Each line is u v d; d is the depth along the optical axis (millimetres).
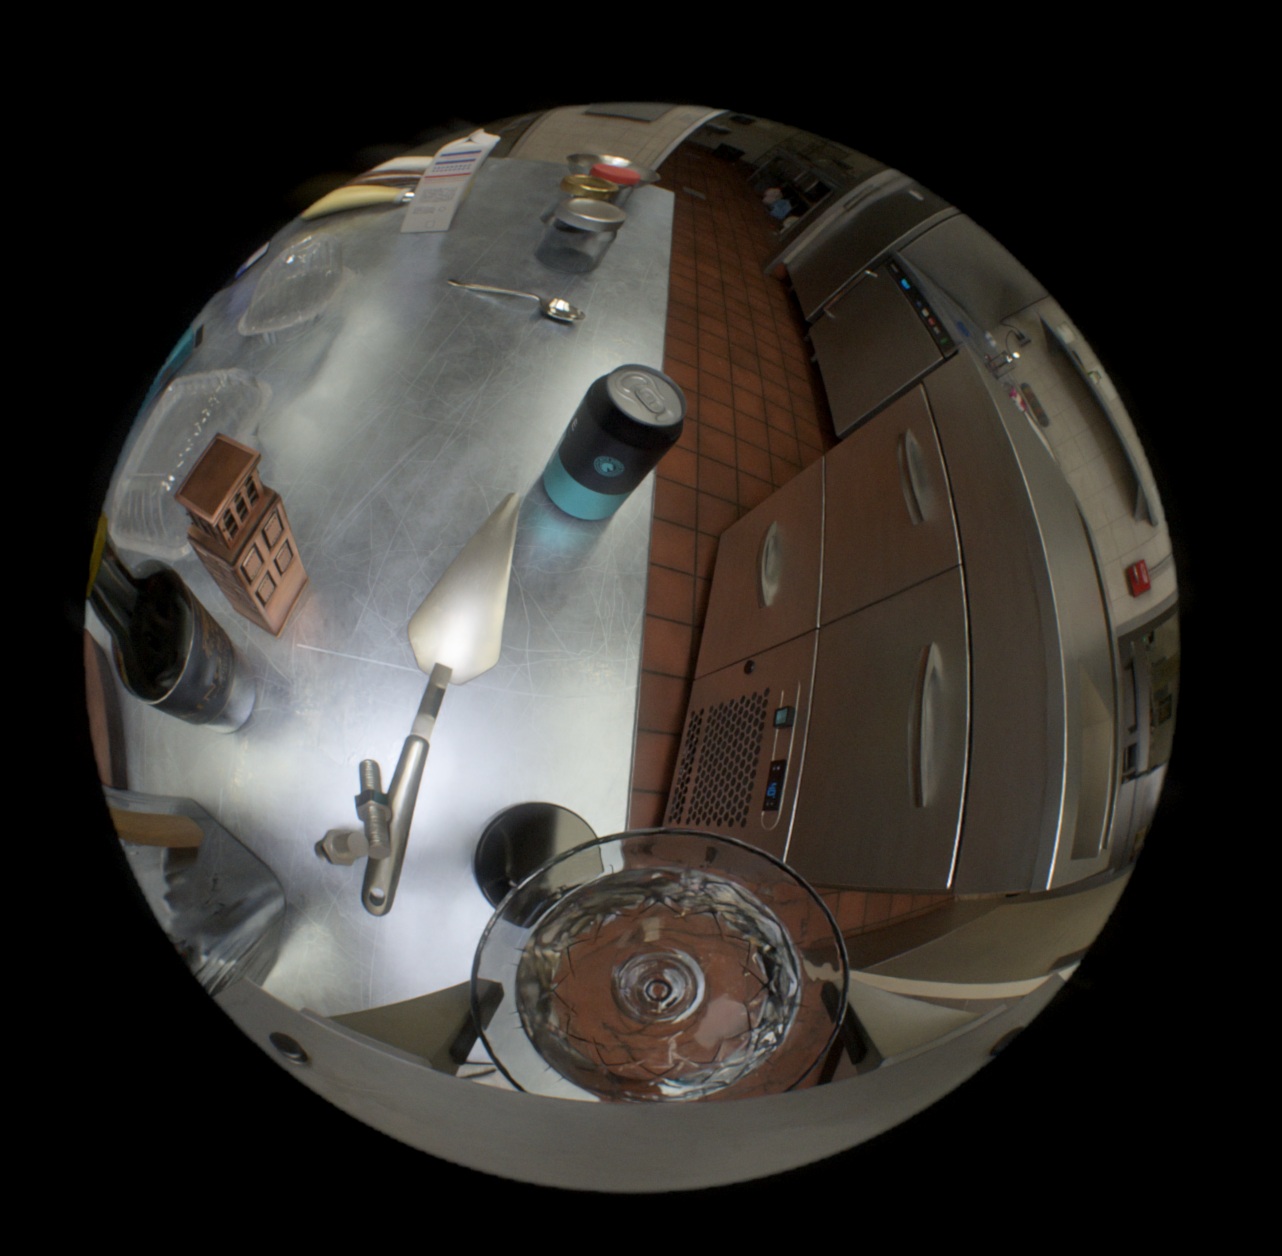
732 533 1387
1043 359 1354
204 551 148
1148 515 848
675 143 1400
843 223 1715
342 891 220
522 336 363
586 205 343
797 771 818
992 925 1104
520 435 337
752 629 1122
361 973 207
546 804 266
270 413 260
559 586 320
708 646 1288
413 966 222
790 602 1019
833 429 2053
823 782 750
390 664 266
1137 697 1920
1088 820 536
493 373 342
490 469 321
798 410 1977
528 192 448
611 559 340
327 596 258
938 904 1631
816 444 1952
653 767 1294
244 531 155
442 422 315
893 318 1481
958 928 1206
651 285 454
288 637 243
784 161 2681
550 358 367
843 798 696
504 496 320
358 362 297
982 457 606
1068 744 379
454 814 260
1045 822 363
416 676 271
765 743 931
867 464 902
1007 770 450
